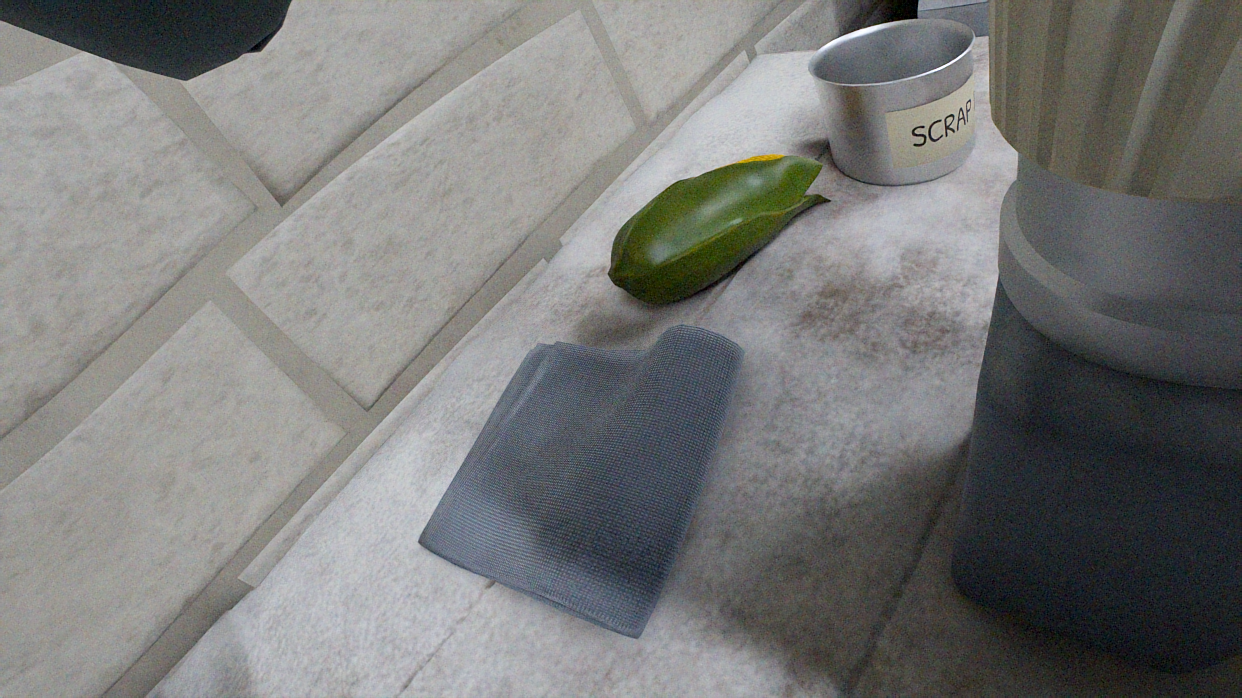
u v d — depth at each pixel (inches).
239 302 11.94
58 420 9.72
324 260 13.01
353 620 10.79
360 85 12.50
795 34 24.86
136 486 10.90
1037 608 5.19
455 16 13.68
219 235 11.22
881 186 12.94
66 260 9.23
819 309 11.19
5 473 9.31
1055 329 3.37
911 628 6.43
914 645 6.29
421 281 14.99
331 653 10.34
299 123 11.75
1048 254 3.28
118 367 10.33
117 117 9.29
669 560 8.57
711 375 10.12
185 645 12.32
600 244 16.83
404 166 13.87
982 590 5.60
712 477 9.63
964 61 10.48
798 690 6.58
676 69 19.85
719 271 12.23
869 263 11.40
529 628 9.07
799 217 13.55
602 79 17.64
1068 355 3.33
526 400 12.94
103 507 10.49
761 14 22.76
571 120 17.19
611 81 17.93
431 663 9.31
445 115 14.29
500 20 14.64
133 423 10.67
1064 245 3.08
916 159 11.85
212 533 12.32
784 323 11.38
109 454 10.42
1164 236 2.51
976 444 4.20
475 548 10.55
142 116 9.57
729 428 10.23
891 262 11.12
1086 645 5.46
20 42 8.24
